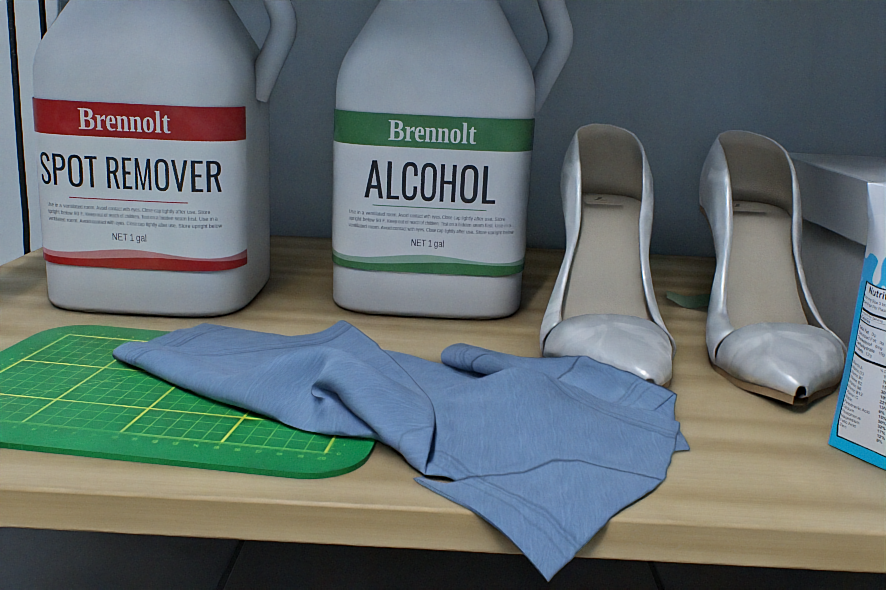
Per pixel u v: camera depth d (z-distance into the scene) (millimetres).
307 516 369
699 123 881
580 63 869
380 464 405
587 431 424
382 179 607
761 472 415
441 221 614
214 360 504
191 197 584
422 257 620
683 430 460
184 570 664
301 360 447
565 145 890
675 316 674
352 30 865
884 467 423
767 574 696
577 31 861
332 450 410
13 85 780
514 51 603
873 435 424
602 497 375
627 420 443
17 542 690
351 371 427
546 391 446
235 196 599
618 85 873
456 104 594
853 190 581
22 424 421
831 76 867
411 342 581
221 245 599
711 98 875
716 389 522
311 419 430
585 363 514
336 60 873
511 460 405
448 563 690
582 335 529
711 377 542
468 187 607
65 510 371
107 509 370
